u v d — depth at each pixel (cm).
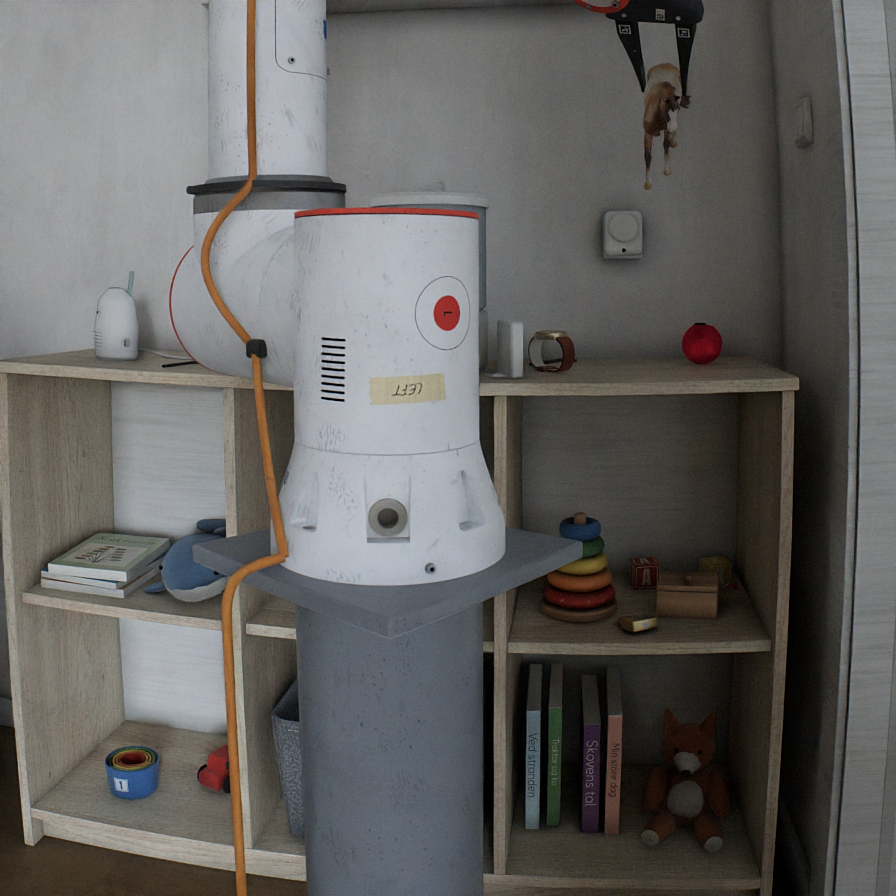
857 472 97.1
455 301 52.7
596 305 143.9
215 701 141.2
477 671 51.6
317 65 66.3
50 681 121.6
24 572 118.8
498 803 104.5
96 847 112.4
